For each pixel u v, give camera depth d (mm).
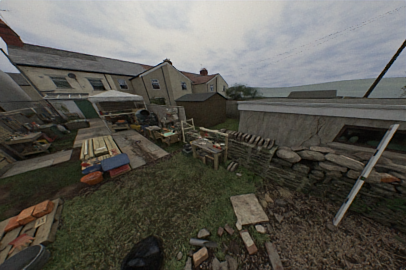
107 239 1237
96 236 1261
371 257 1055
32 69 7540
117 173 2265
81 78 9231
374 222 1339
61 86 8702
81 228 1348
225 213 1481
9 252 1069
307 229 1284
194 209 1545
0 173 2411
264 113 2067
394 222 1245
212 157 2320
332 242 1169
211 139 2847
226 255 1070
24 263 1053
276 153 1857
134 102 6854
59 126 5188
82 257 1098
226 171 2286
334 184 1455
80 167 2561
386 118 1182
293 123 1820
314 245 1149
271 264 1002
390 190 1197
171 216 1460
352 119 1370
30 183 2081
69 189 1942
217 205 1576
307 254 1085
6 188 1997
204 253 1048
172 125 4787
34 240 1163
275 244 1163
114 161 2242
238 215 1424
